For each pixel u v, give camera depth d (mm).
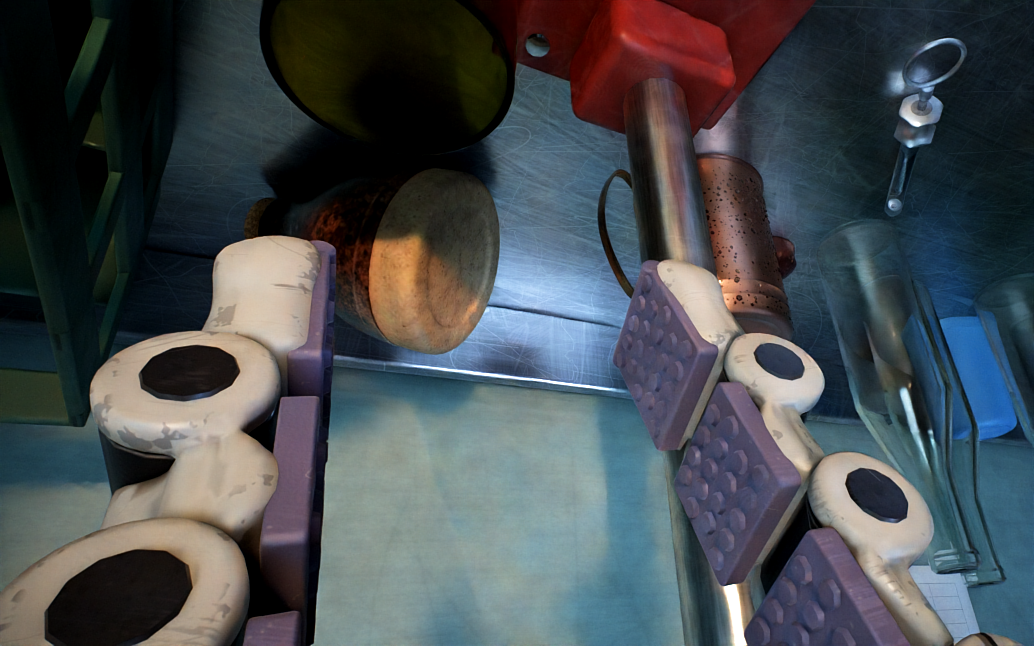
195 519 60
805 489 86
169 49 295
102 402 64
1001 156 430
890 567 76
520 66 332
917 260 530
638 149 270
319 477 71
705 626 184
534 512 479
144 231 319
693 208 252
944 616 619
